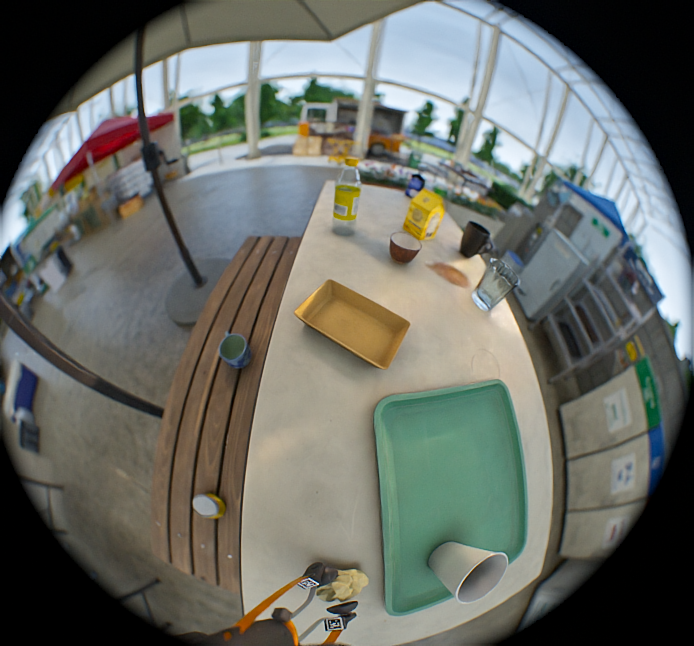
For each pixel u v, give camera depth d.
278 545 0.139
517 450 0.205
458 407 0.267
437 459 0.220
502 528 0.132
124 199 2.431
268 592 0.081
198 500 0.271
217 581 0.147
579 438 0.559
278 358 0.296
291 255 0.885
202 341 0.591
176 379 0.499
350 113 4.789
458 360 0.322
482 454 0.219
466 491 0.186
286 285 0.386
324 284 0.354
